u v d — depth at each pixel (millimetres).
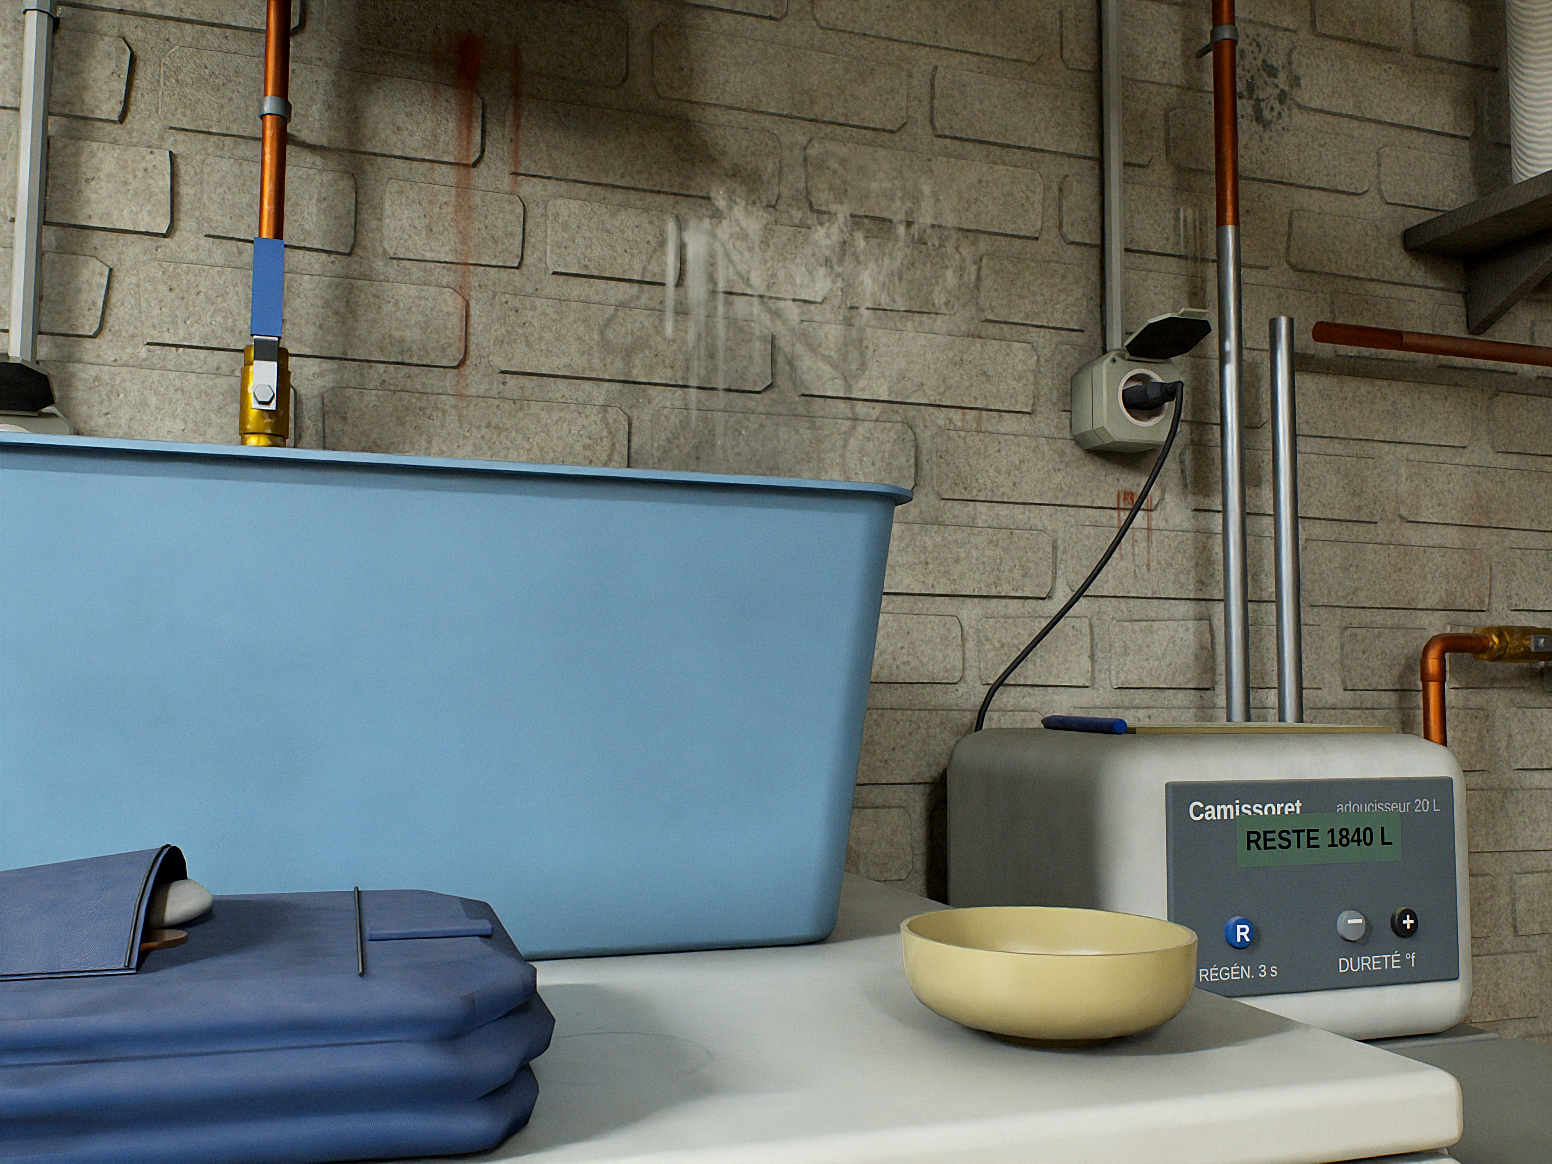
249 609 548
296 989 334
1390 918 842
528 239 1007
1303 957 819
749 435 1047
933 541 1091
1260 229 1218
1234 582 1089
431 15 993
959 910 518
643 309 1029
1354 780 841
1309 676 1203
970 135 1130
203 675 543
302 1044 331
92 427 899
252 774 550
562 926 593
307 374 949
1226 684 1089
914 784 1075
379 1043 335
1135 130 1184
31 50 884
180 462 538
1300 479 1214
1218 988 798
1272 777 828
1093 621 1139
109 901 357
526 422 994
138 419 908
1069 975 428
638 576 599
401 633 567
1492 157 1320
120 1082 312
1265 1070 428
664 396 1032
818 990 539
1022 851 893
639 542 599
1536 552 1298
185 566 540
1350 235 1252
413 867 572
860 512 632
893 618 1077
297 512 553
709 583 609
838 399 1078
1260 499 1198
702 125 1055
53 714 526
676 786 608
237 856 549
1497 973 1246
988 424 1120
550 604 587
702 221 1052
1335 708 1210
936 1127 373
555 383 1006
